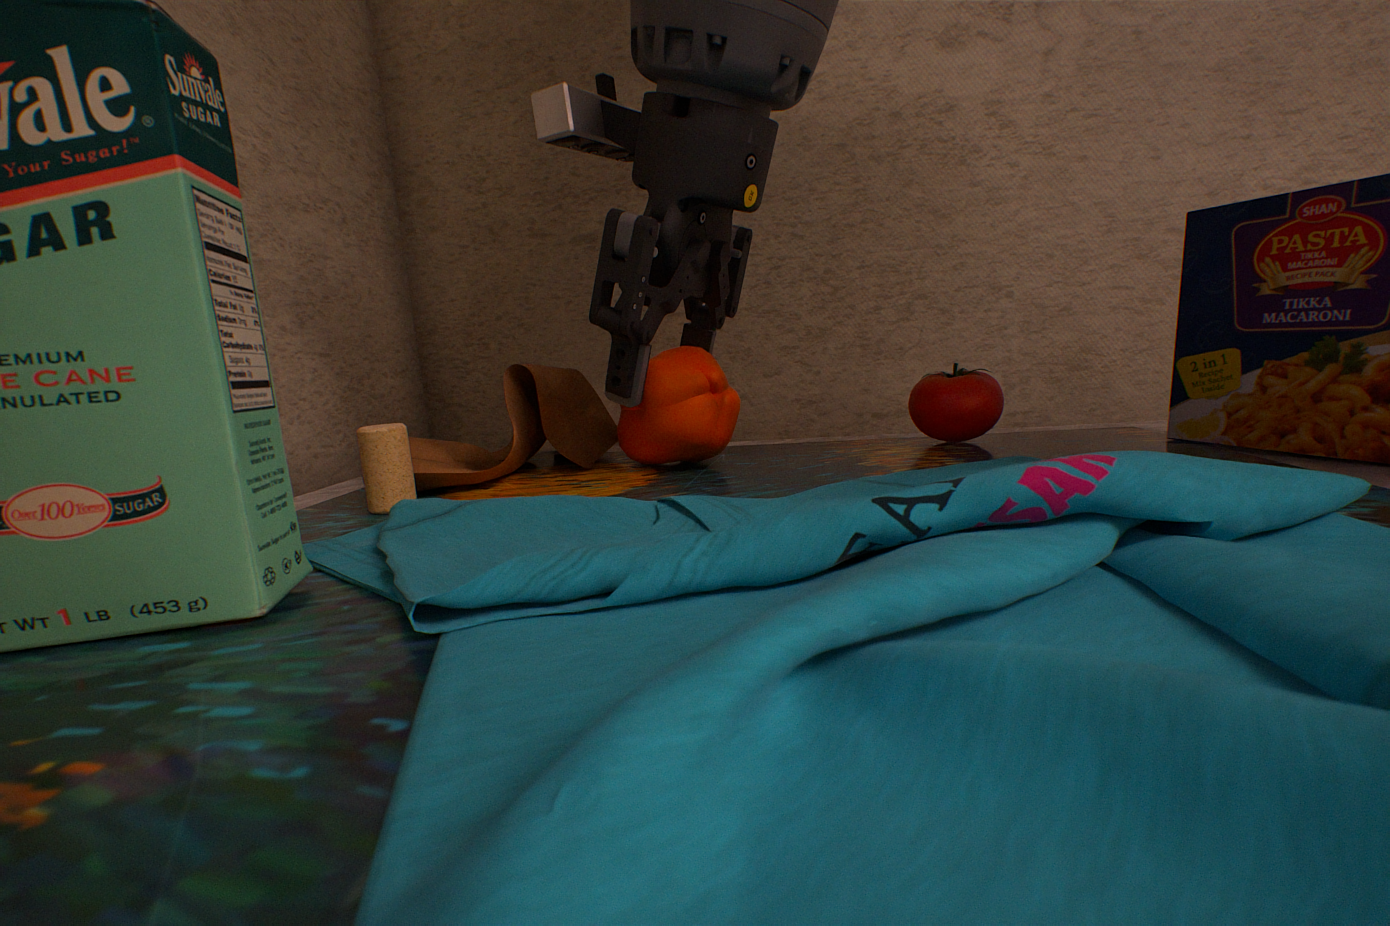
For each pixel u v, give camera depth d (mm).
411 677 158
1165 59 515
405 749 127
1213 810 85
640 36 322
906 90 544
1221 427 363
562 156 590
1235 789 84
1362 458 308
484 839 82
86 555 186
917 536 187
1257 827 81
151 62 175
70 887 99
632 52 341
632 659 155
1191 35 510
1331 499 212
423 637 181
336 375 525
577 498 281
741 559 186
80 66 173
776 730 119
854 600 128
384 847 100
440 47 587
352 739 134
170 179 180
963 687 114
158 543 190
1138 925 78
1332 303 313
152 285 182
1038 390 572
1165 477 186
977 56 532
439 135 601
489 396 640
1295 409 330
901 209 560
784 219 574
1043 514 188
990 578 154
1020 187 545
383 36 592
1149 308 549
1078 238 546
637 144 355
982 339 571
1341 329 310
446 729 131
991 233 554
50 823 114
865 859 91
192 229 183
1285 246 328
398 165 611
